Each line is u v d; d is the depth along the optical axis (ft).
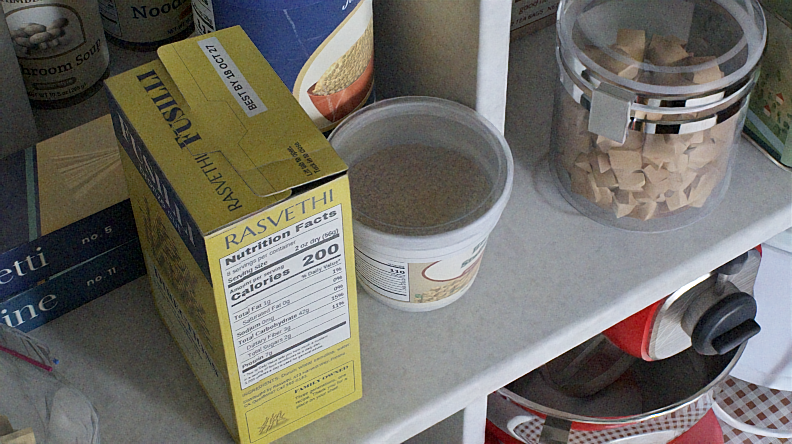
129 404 2.438
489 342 2.510
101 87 2.916
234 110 2.084
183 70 2.125
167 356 2.499
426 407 2.431
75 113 2.874
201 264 2.033
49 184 2.473
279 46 2.366
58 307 2.535
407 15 2.610
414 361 2.486
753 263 3.012
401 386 2.454
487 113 2.539
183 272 2.183
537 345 2.507
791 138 2.693
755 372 3.959
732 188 2.727
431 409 2.434
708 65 2.589
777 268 3.635
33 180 2.479
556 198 2.717
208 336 2.210
